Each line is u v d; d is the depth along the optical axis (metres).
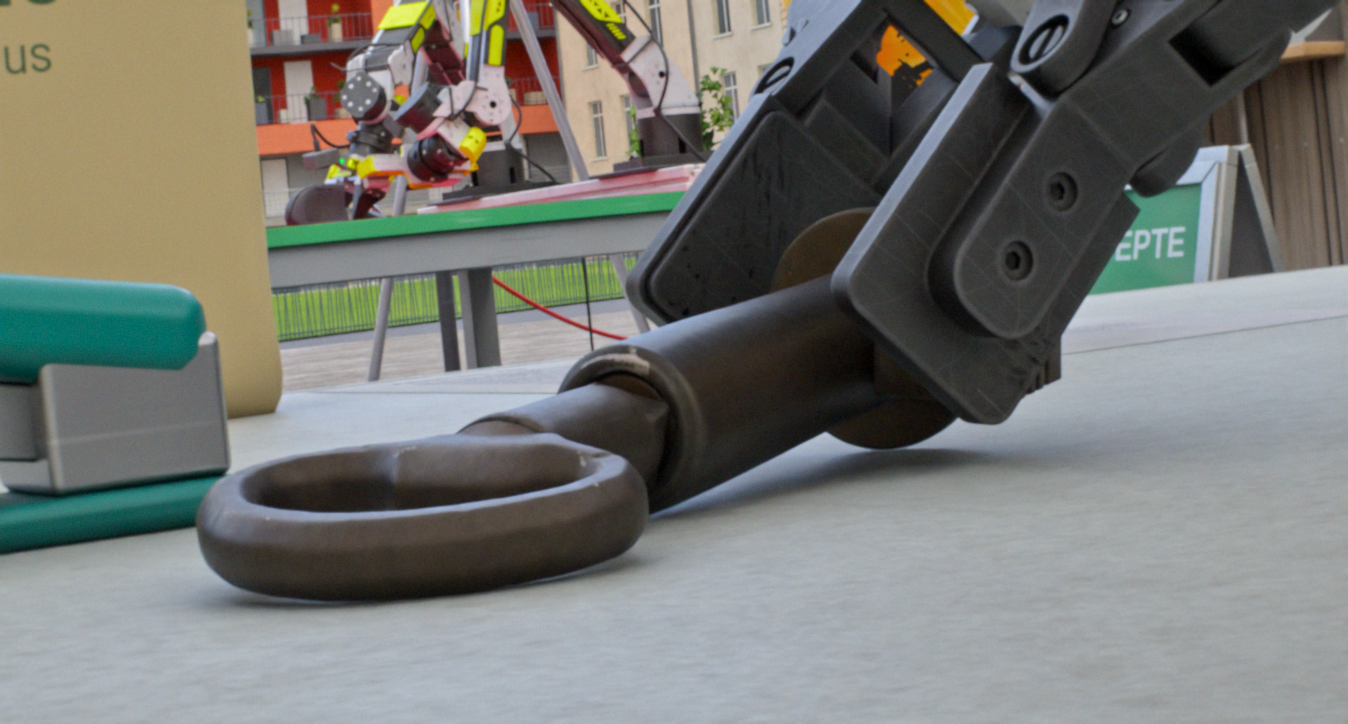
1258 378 0.460
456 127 3.467
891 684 0.187
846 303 0.332
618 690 0.196
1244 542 0.242
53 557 0.344
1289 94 3.830
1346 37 3.702
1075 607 0.214
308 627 0.249
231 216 0.692
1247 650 0.184
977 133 0.339
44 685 0.224
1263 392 0.426
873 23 0.403
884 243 0.332
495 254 3.099
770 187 0.396
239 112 0.694
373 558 0.260
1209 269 2.960
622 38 3.594
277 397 0.702
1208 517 0.265
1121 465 0.329
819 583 0.246
